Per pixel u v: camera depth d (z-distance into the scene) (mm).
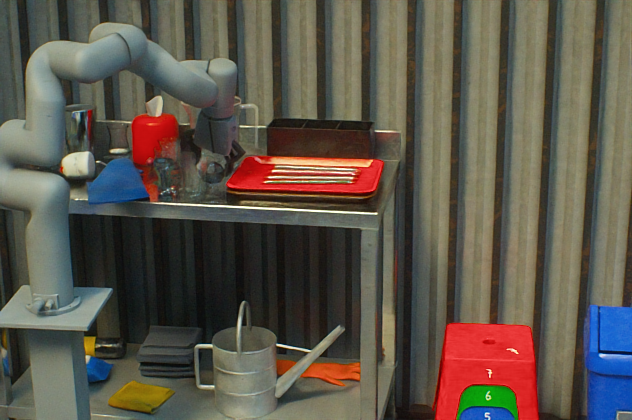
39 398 2794
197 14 3345
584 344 3154
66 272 2718
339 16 3281
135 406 3196
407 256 3419
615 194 3283
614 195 3287
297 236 3506
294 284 3556
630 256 3301
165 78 2789
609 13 3147
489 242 3377
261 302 3594
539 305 3394
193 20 3342
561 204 3334
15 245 3685
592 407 3077
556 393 3503
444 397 3098
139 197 2974
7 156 2668
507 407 3088
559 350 3458
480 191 3349
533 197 3313
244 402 3148
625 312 3087
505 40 3178
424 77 3292
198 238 3519
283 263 3495
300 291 3560
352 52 3277
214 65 2916
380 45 3286
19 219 3654
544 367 3496
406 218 3384
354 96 3315
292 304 3578
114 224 3554
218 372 3157
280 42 3296
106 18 3358
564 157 3291
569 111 3249
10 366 3794
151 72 2785
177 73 2790
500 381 3069
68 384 2774
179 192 3031
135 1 3342
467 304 3478
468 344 3150
